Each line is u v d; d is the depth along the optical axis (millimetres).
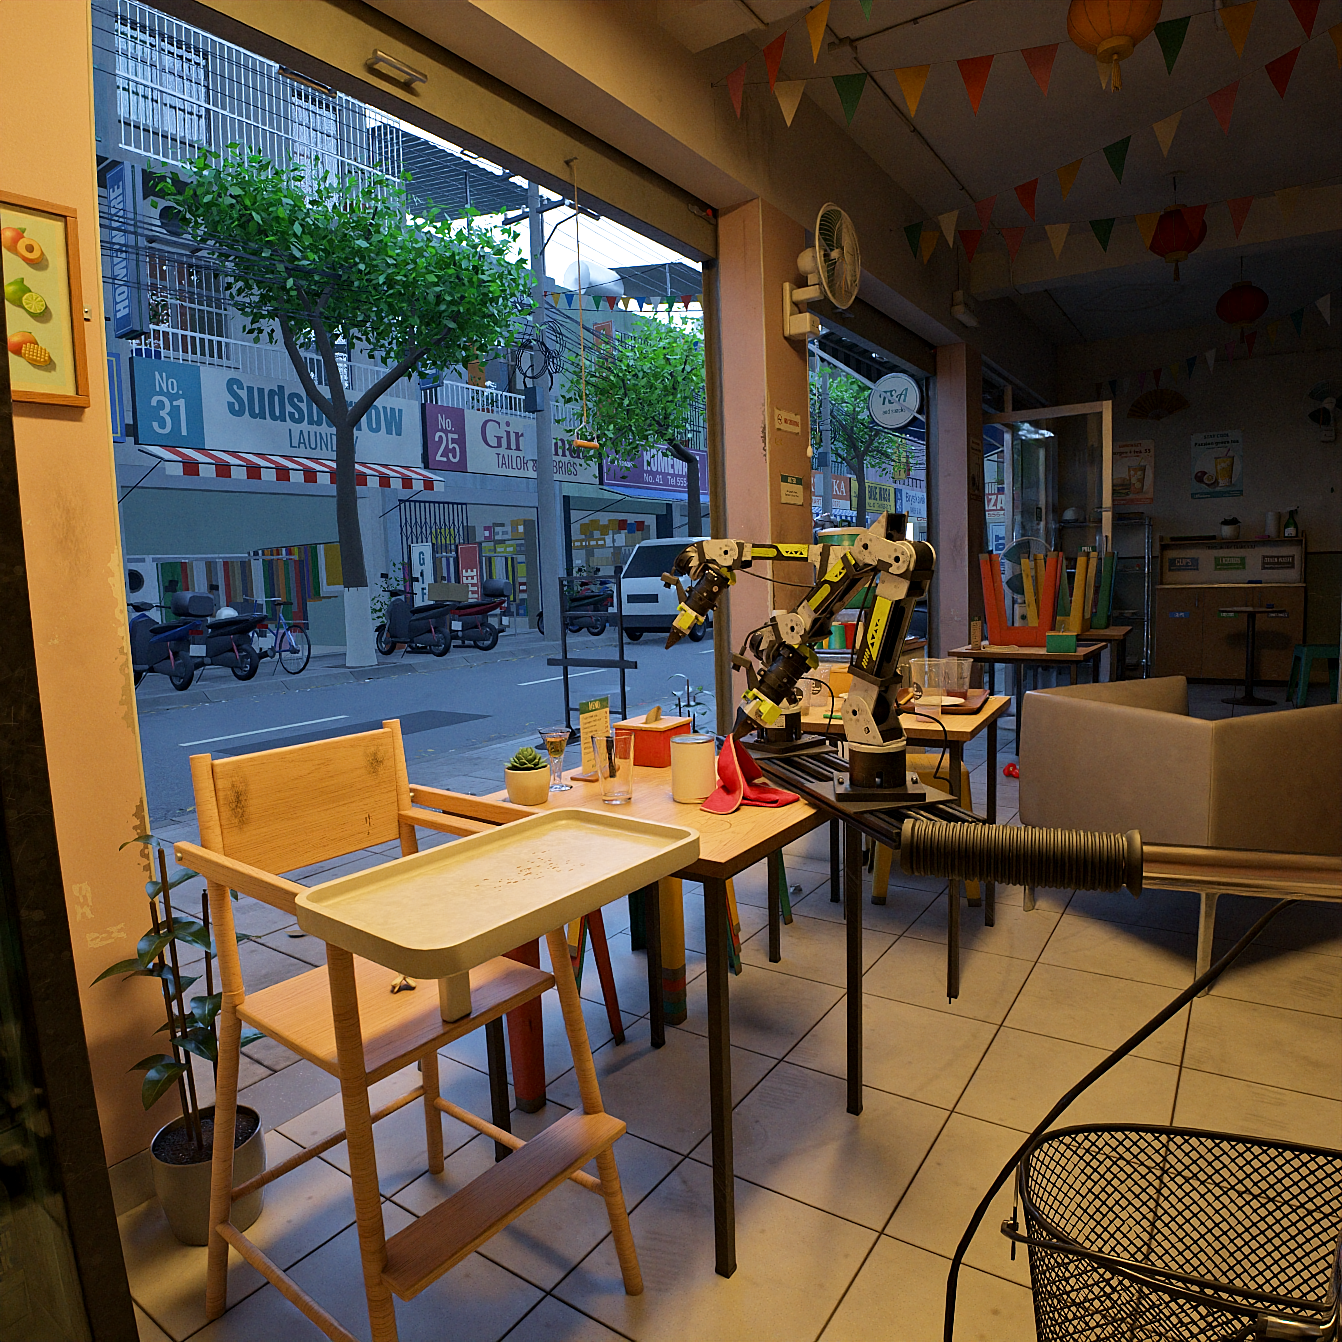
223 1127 1235
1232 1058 1886
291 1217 1513
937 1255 1382
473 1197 1123
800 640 1500
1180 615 7531
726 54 3130
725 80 3129
